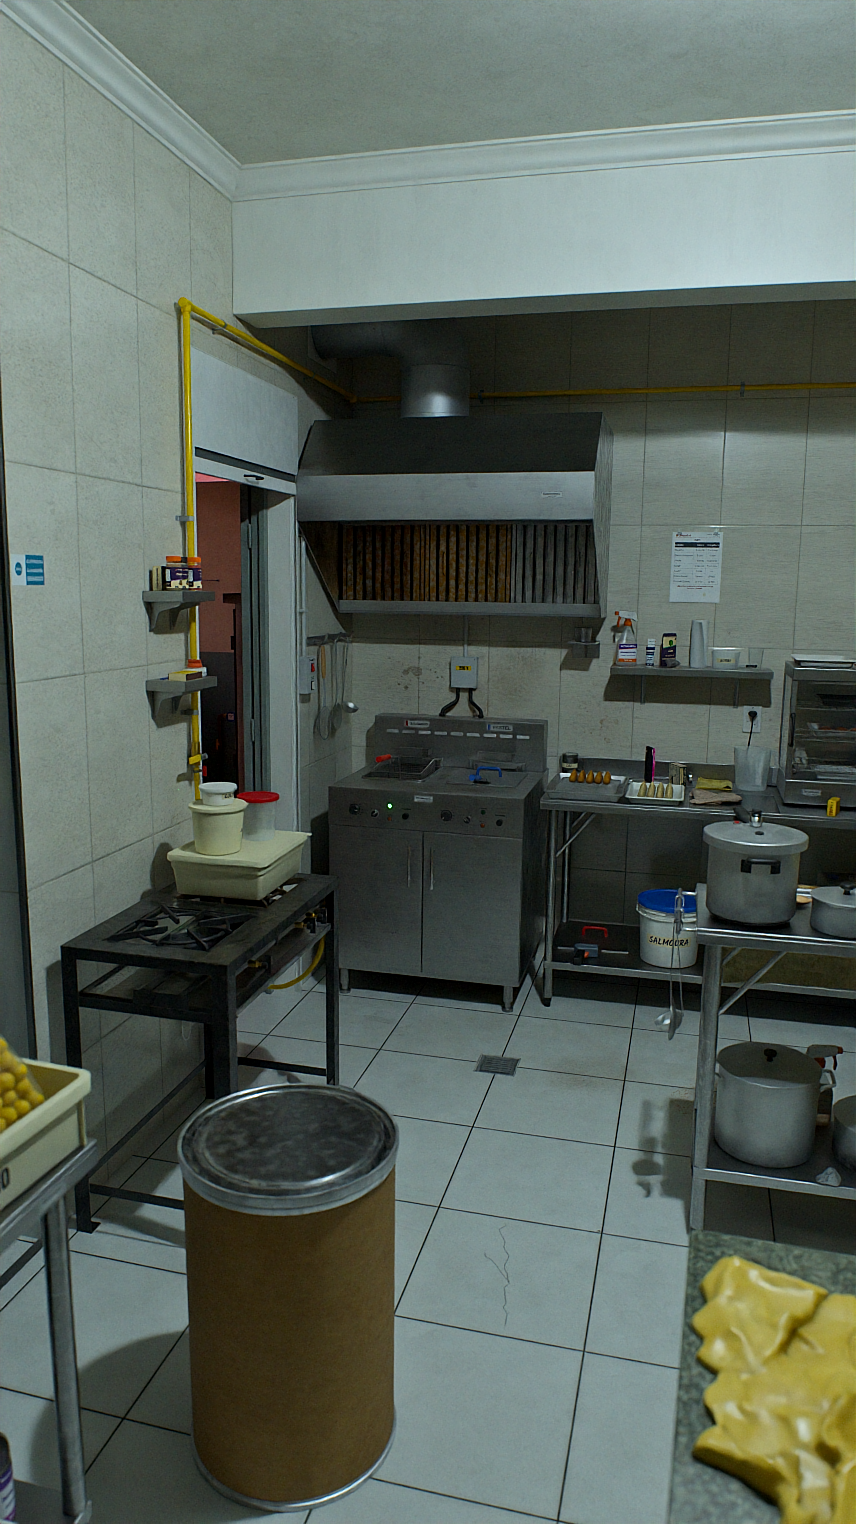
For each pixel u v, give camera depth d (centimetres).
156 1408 210.0
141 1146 310.4
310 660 414.1
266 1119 201.6
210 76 266.3
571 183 306.8
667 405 427.1
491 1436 204.3
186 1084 325.4
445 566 436.0
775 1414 103.9
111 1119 293.0
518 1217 277.7
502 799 396.0
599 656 451.0
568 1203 284.4
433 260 320.7
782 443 418.2
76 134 250.3
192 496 311.0
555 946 433.3
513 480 373.5
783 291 304.5
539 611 427.6
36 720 249.5
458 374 401.8
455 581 436.1
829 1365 111.2
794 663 406.3
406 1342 230.3
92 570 269.3
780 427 417.4
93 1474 193.4
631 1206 283.2
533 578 428.5
